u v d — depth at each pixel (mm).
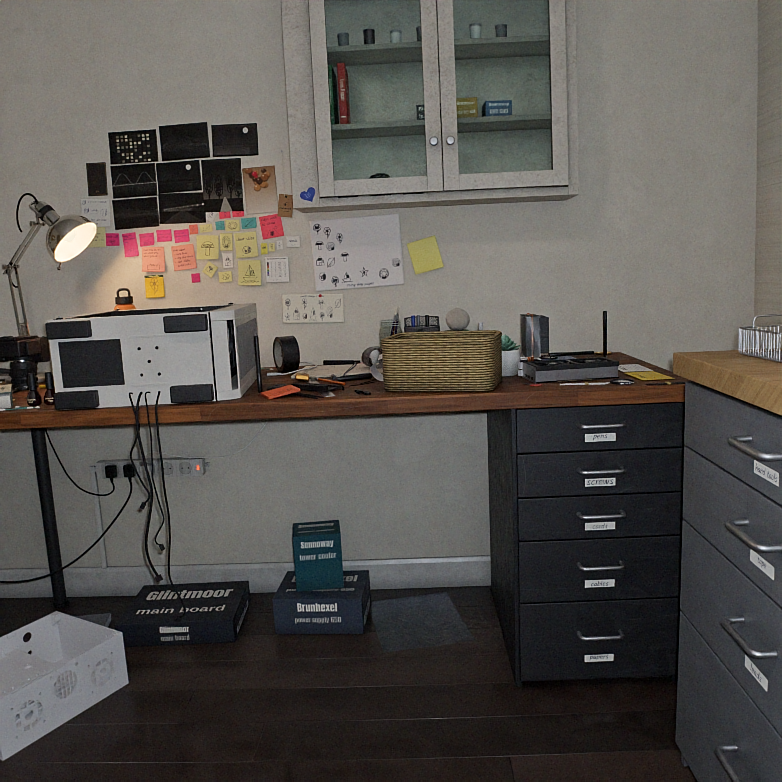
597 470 1617
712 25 2070
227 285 2228
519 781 1425
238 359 1672
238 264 2215
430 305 2220
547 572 1691
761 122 2083
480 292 2210
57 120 2163
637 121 2118
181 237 2206
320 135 1962
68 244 2083
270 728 1638
